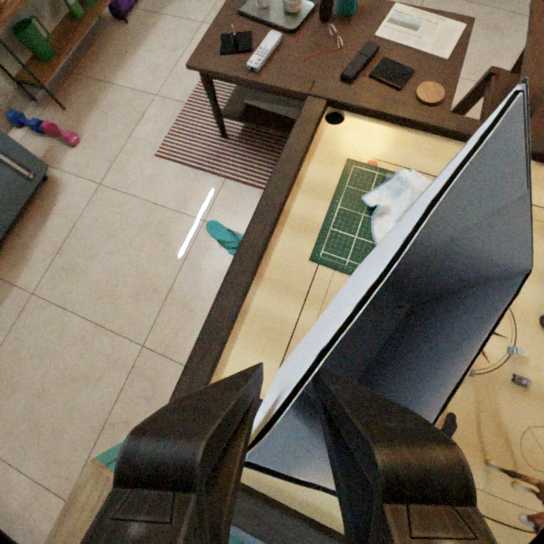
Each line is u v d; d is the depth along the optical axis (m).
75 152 1.480
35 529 0.998
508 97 0.142
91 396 1.120
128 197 1.375
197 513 0.060
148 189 1.379
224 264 1.239
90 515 0.424
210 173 1.379
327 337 0.125
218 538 0.079
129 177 1.408
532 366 0.449
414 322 0.407
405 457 0.059
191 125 1.467
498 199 0.200
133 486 0.060
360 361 0.465
